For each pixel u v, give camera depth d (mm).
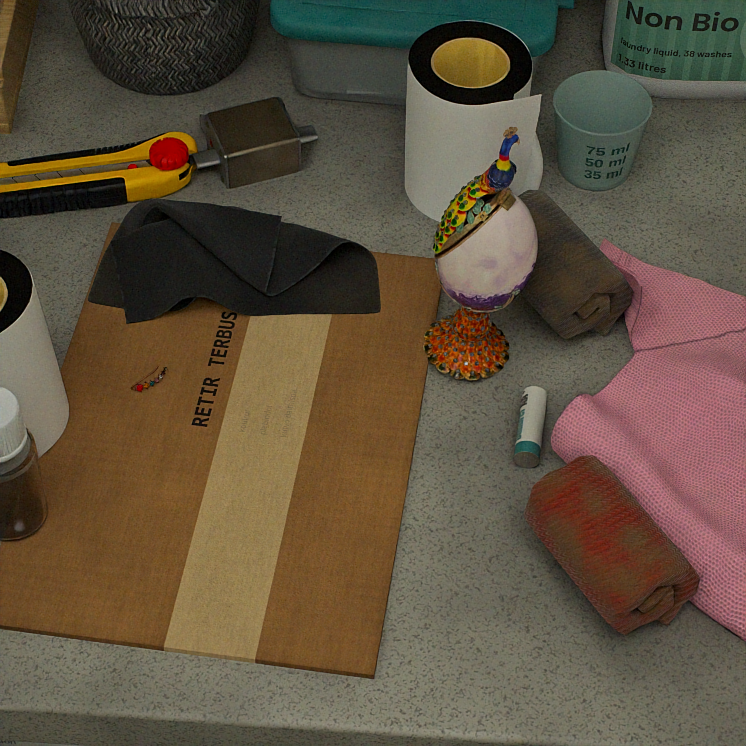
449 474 1025
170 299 1085
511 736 919
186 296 1077
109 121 1214
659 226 1153
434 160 1117
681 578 928
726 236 1148
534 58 1258
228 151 1153
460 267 998
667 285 1115
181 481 1015
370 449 1031
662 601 938
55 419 1023
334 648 946
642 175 1183
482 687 937
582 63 1255
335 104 1226
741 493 997
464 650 951
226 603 964
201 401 1053
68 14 1286
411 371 1069
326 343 1082
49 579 973
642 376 1067
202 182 1176
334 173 1183
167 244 1099
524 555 990
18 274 977
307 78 1243
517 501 1013
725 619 954
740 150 1199
